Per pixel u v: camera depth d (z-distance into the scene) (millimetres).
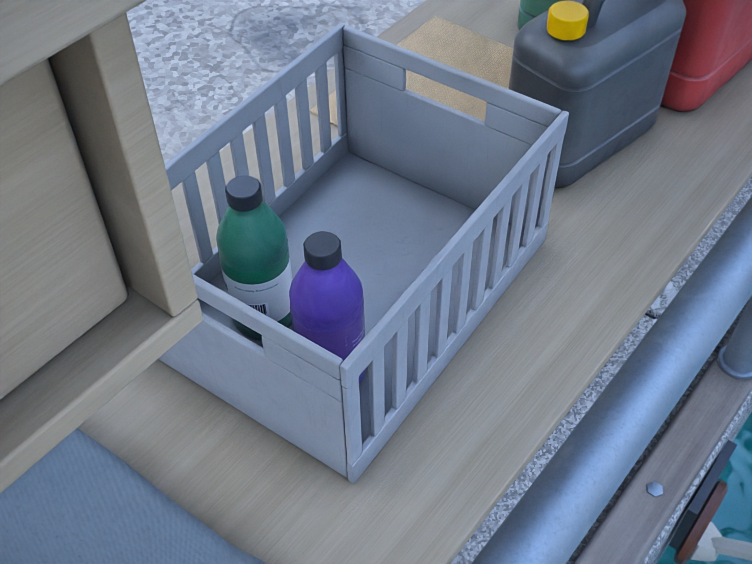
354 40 1059
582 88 1037
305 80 1044
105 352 368
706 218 1123
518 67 1076
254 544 852
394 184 1160
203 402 957
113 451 920
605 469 480
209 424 939
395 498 881
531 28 1056
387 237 1099
